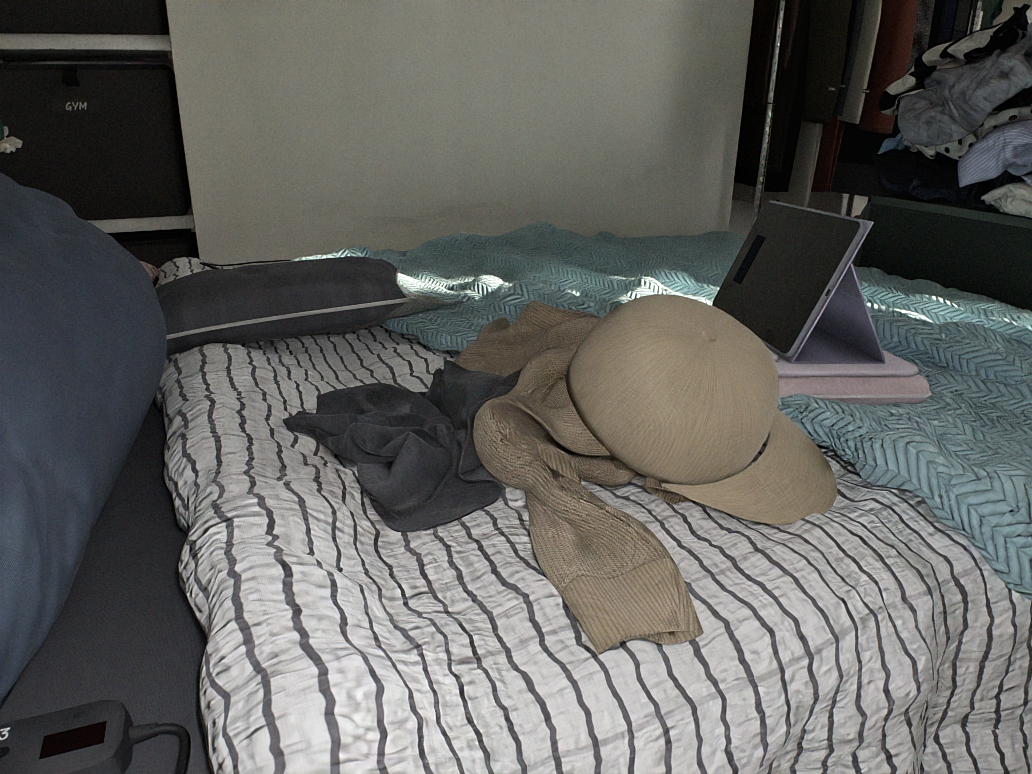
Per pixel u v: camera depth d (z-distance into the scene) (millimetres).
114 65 1421
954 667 536
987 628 525
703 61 1940
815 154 2155
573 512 519
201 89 1488
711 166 2078
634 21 1818
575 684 407
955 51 1420
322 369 914
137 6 1394
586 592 444
